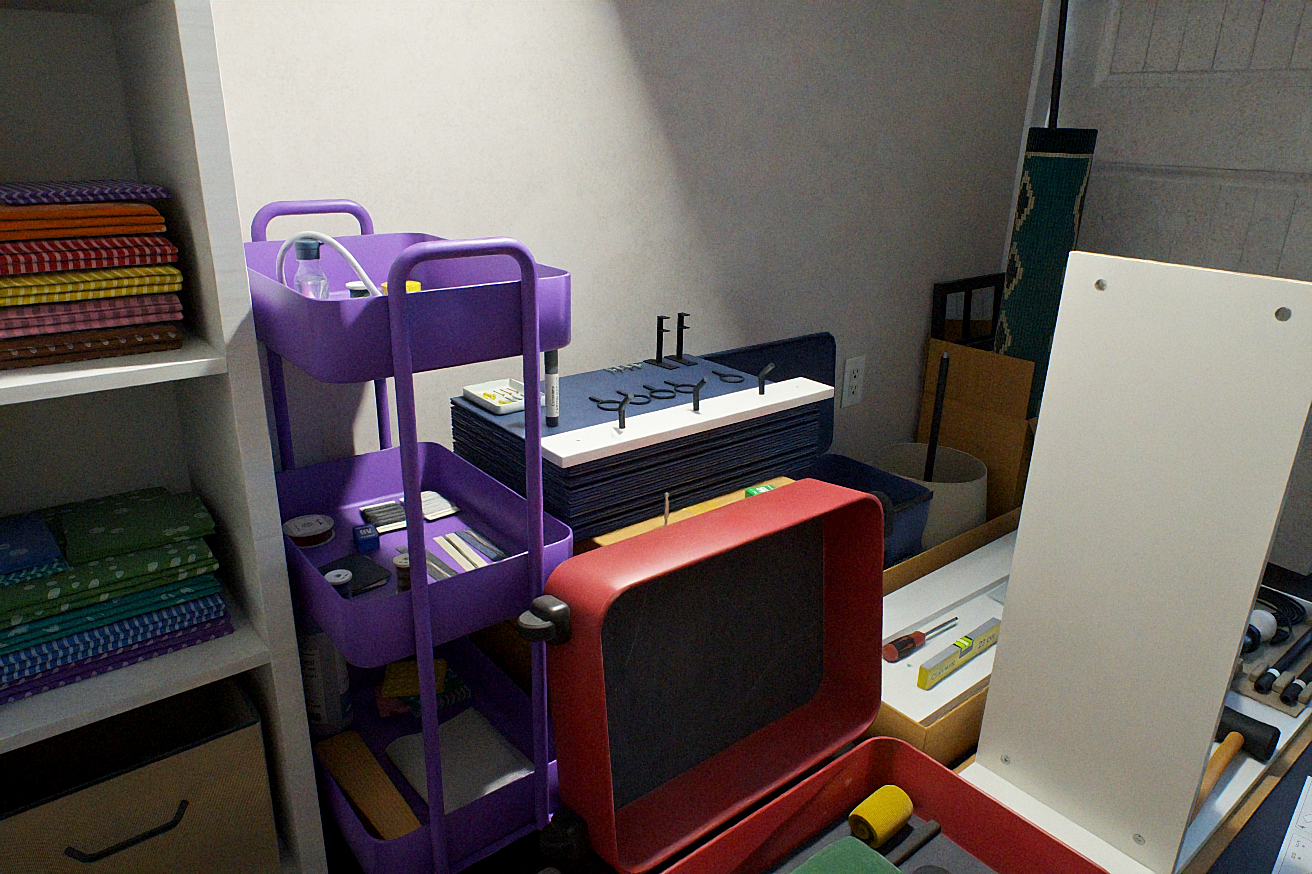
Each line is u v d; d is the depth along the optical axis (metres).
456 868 1.054
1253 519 0.968
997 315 2.309
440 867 1.022
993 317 2.303
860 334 2.009
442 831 1.006
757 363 1.801
